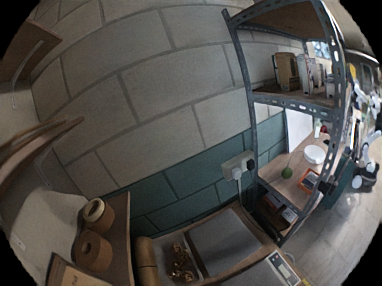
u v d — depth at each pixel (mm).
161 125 445
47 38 100
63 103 290
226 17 328
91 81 310
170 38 343
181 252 469
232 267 373
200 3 301
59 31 157
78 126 342
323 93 243
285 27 339
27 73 124
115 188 470
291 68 294
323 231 593
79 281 68
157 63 364
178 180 552
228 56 424
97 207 331
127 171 462
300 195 433
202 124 495
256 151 597
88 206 324
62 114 301
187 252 459
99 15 211
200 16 329
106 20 234
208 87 449
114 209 374
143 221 581
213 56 409
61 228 208
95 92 329
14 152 56
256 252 395
